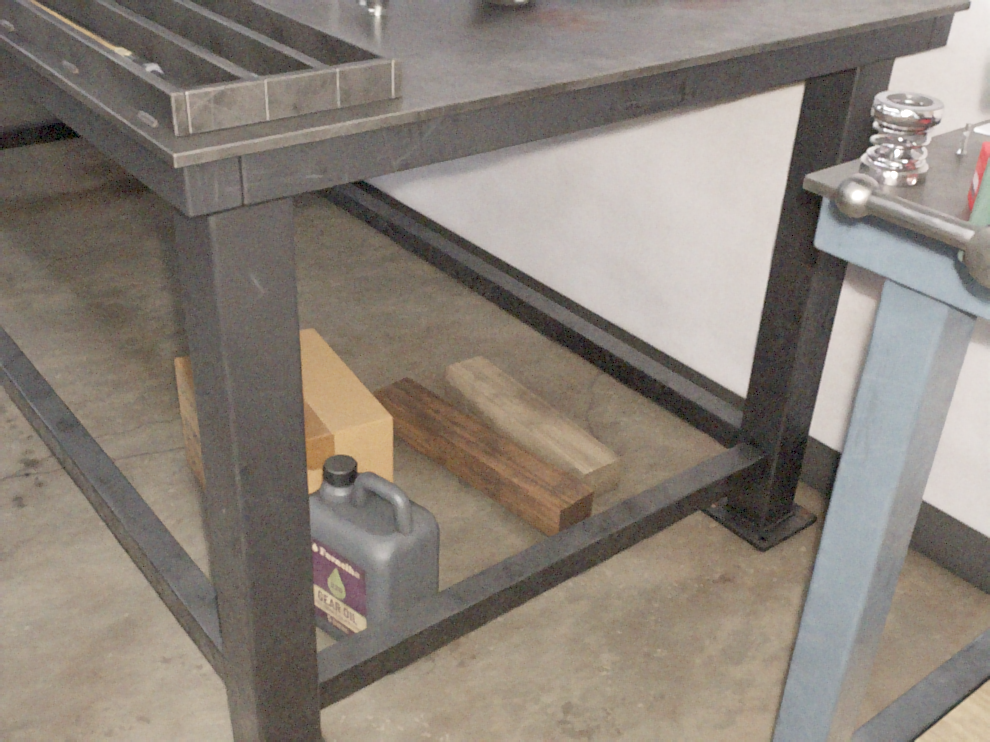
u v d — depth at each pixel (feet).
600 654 5.408
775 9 4.582
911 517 3.315
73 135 10.327
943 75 5.282
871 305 5.978
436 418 6.751
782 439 5.933
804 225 5.384
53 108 3.614
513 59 3.746
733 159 6.441
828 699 3.613
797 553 6.142
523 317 7.561
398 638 4.696
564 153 7.613
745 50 4.049
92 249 9.154
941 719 4.371
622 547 5.486
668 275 7.148
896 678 5.363
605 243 7.546
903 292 2.940
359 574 5.009
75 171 10.644
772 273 5.629
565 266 7.964
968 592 5.928
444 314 8.428
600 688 5.218
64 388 7.292
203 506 6.278
